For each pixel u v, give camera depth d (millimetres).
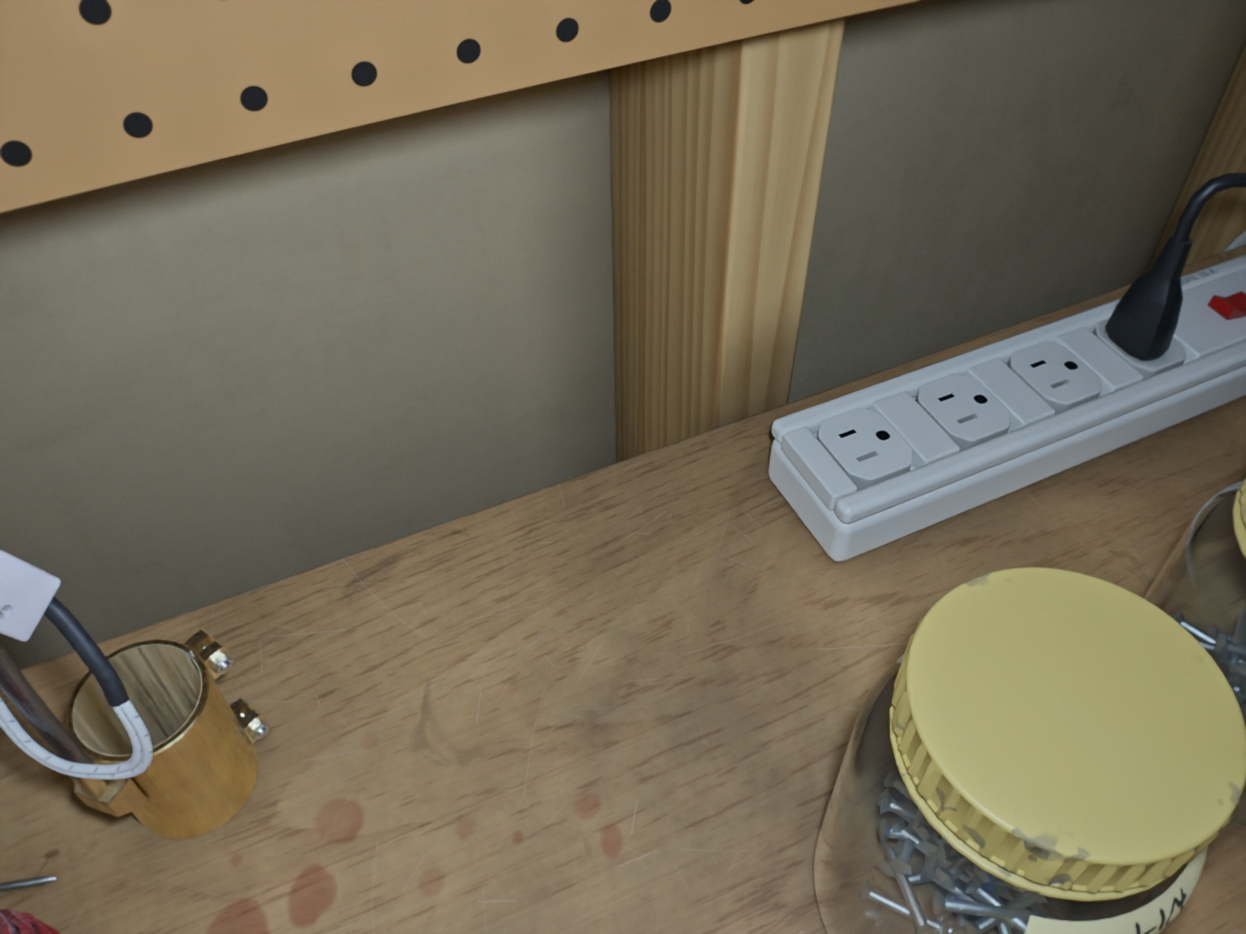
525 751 326
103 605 499
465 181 426
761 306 397
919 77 494
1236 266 444
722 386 420
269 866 302
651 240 434
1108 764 202
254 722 324
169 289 402
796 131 345
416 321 465
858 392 391
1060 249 641
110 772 247
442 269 452
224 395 447
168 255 392
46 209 360
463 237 445
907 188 544
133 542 481
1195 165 637
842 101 484
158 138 222
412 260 442
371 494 527
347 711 337
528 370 516
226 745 297
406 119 396
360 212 415
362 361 467
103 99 212
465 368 497
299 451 487
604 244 481
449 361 489
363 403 484
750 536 385
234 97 224
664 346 460
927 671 217
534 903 294
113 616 507
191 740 279
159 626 360
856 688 340
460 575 374
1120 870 193
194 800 294
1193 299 428
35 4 195
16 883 294
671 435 490
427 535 387
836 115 488
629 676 345
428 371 488
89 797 272
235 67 219
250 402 455
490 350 496
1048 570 235
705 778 319
